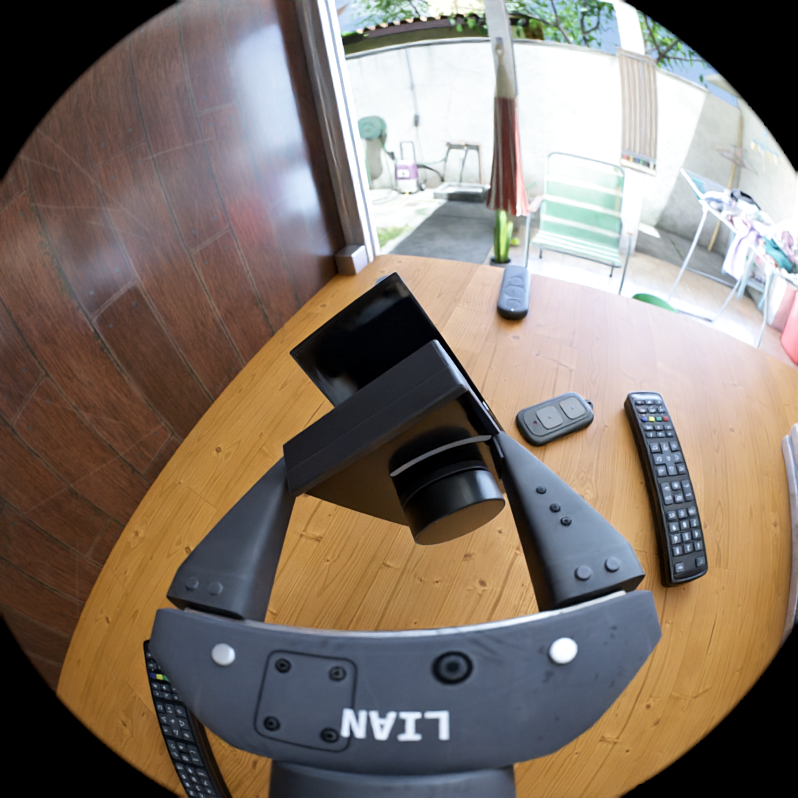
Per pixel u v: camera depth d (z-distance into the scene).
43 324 0.154
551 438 0.281
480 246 2.495
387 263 0.539
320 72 0.302
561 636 0.051
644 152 1.546
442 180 3.678
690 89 1.179
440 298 0.450
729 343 0.331
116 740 0.083
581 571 0.070
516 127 1.832
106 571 0.230
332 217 0.480
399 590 0.222
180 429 0.334
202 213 0.280
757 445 0.224
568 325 0.386
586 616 0.054
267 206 0.359
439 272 0.498
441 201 3.355
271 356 0.416
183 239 0.272
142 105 0.147
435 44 2.183
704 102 1.182
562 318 0.396
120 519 0.262
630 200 1.935
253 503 0.109
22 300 0.126
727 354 0.318
